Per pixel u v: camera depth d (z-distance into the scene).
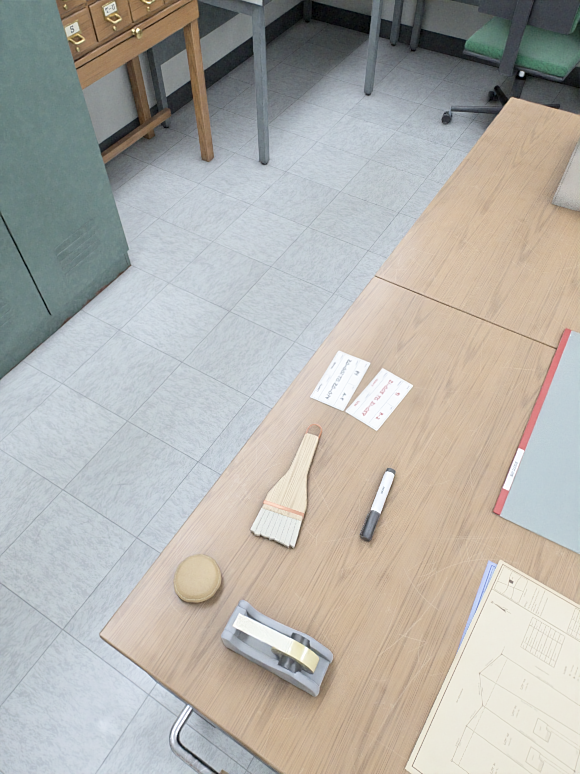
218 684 0.823
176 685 0.823
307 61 3.523
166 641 0.857
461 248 1.364
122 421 2.009
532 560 0.927
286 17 3.706
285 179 2.832
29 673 1.547
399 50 3.598
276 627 0.834
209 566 0.895
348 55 3.565
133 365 2.155
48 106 1.787
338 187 2.793
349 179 2.830
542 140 1.624
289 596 0.894
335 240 2.567
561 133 1.644
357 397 1.114
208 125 2.786
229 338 2.232
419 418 1.085
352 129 3.088
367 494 0.994
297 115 3.171
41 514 1.809
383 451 1.043
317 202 2.725
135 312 2.313
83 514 1.808
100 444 1.955
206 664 0.838
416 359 1.168
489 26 2.747
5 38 1.591
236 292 2.378
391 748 0.779
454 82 3.368
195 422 2.006
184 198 2.745
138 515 1.805
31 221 1.911
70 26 1.933
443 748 0.777
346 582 0.906
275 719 0.798
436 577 0.911
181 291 2.382
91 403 2.054
